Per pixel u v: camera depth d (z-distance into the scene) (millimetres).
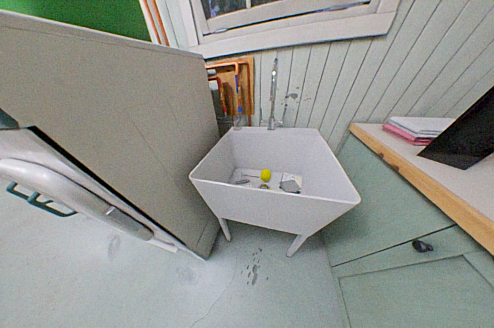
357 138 667
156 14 549
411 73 506
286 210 417
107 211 348
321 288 749
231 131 785
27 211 1489
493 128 275
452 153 339
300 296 730
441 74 481
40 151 208
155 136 396
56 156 206
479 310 224
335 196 419
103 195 309
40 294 808
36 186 268
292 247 752
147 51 331
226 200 483
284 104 745
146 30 389
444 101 531
